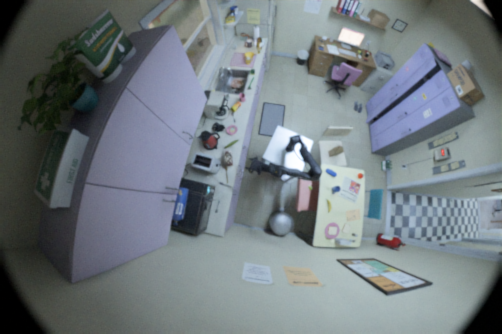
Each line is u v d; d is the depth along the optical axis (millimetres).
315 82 3052
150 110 609
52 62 267
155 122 657
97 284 293
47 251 244
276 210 2294
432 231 1935
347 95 2946
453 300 246
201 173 1578
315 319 390
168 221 883
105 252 391
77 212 300
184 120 929
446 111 991
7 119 159
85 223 323
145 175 640
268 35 2234
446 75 949
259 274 762
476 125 774
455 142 1066
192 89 938
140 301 323
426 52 1161
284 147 1715
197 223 1176
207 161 1419
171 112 771
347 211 1564
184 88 841
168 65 639
